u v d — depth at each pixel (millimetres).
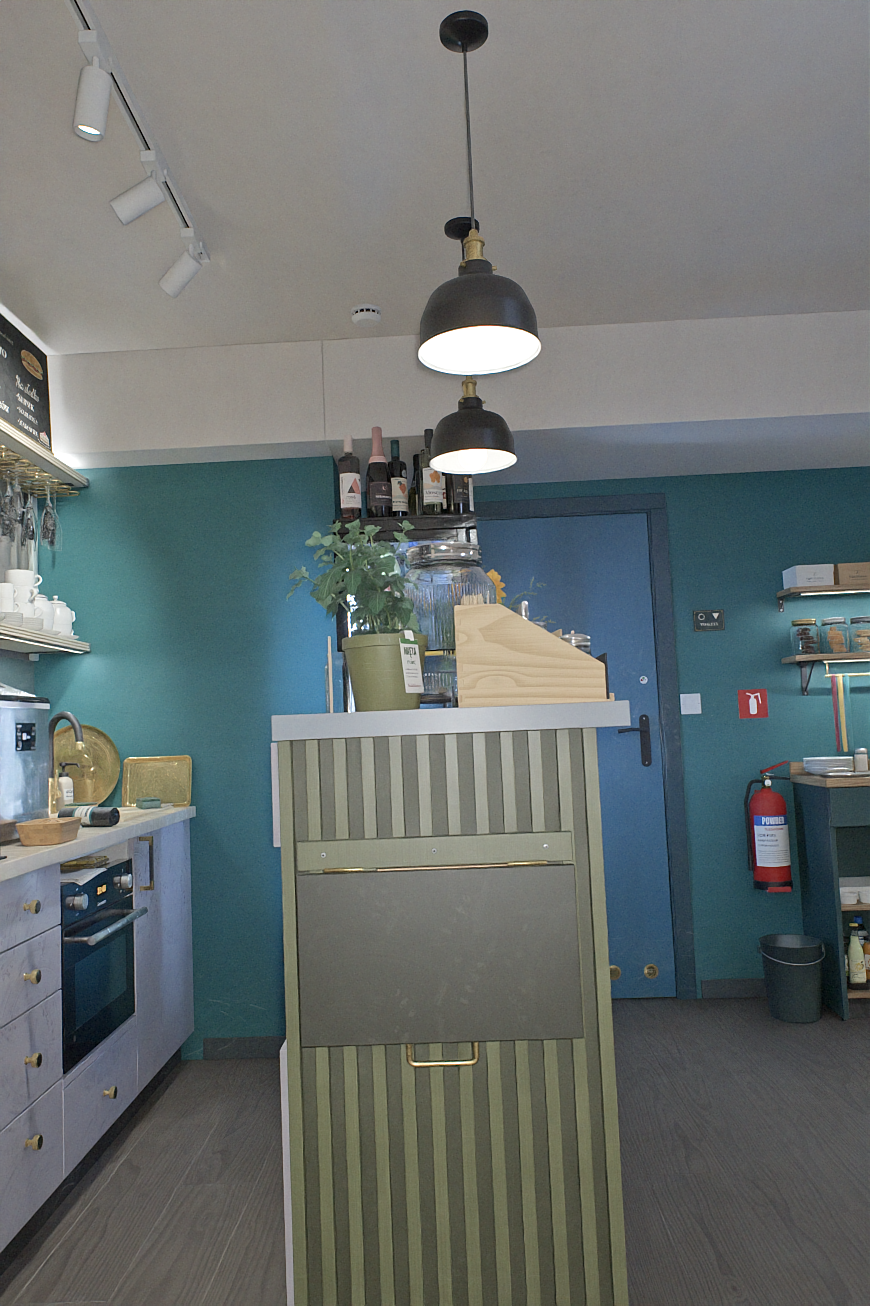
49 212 2562
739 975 3968
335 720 1469
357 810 1523
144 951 2977
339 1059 1494
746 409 3388
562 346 3429
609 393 3409
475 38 1943
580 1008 1425
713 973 3972
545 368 3425
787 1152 2538
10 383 3079
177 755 3560
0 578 3371
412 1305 1440
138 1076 2873
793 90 2190
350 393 3443
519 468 3916
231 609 3597
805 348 3397
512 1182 1470
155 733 3570
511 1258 1461
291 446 3488
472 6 1894
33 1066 2140
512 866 1452
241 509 3626
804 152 2433
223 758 3553
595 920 1475
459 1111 1481
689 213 2704
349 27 1936
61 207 2540
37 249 2750
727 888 3997
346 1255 1470
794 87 2179
